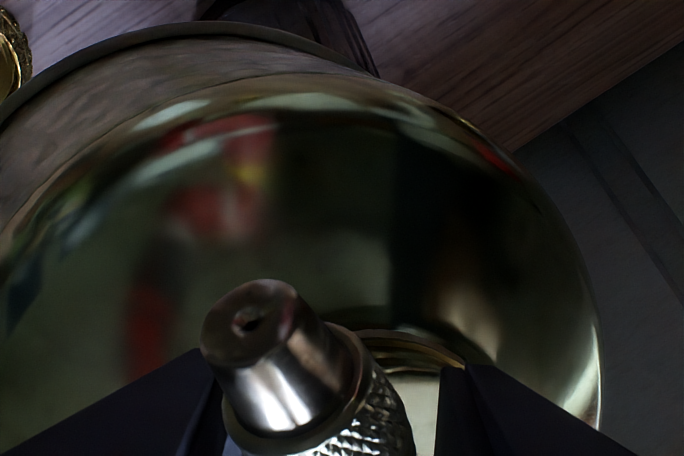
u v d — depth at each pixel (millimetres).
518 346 129
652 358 499
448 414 92
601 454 74
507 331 128
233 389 66
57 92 157
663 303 513
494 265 129
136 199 120
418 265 123
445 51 546
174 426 75
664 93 591
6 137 155
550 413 84
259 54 148
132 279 118
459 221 127
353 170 124
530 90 569
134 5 501
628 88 608
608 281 537
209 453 77
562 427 80
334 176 123
